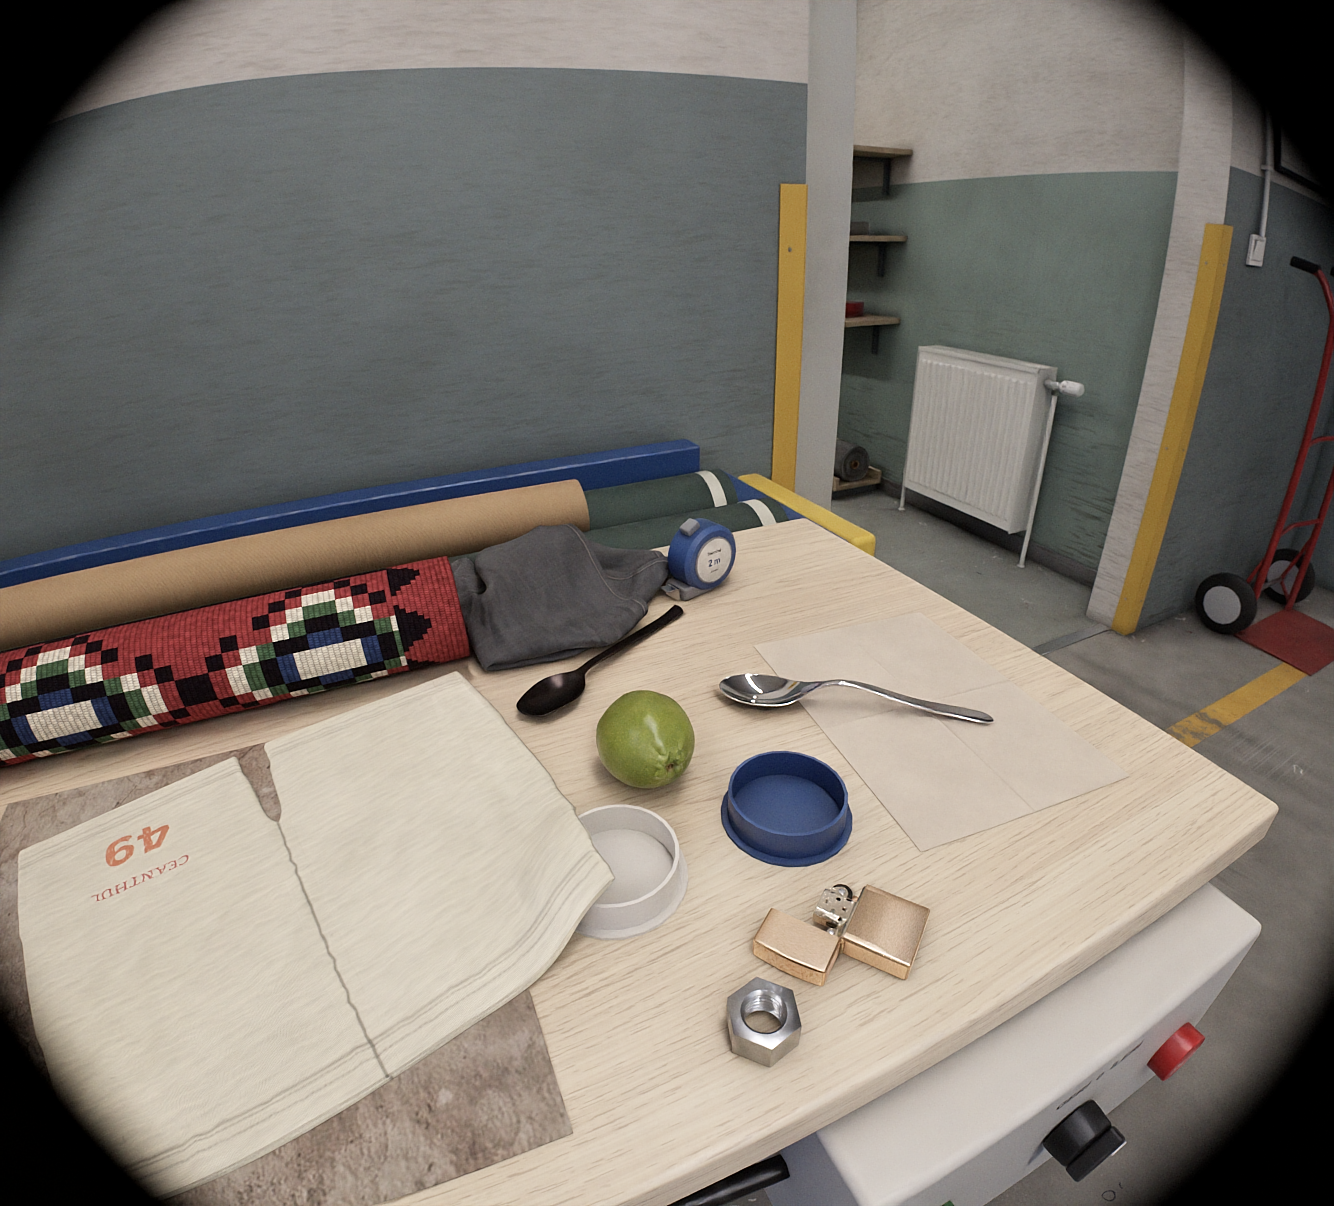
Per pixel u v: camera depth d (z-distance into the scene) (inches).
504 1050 11.30
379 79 30.60
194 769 18.00
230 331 32.81
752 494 41.15
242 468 35.80
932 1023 11.42
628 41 34.13
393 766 17.79
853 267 123.01
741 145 38.93
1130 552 77.56
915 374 107.78
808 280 51.35
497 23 31.44
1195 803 15.48
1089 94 73.55
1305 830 51.20
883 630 23.39
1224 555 83.95
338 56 29.43
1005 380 91.83
